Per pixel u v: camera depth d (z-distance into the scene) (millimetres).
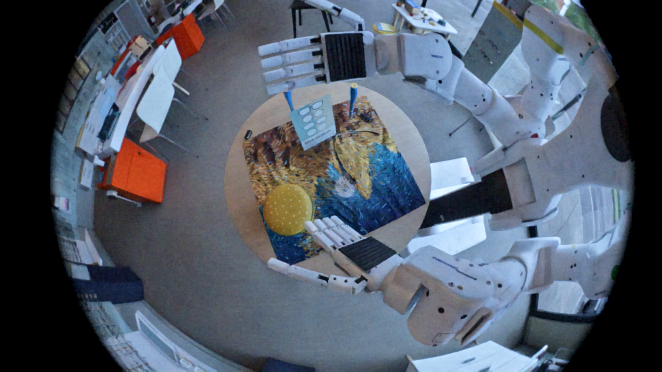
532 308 890
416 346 937
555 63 135
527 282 184
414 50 222
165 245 1074
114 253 899
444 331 136
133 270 913
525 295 988
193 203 1208
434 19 1387
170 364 323
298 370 801
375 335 981
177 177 1264
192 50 1727
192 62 1744
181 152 1336
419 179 526
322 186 510
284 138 550
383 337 975
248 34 1870
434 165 955
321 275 221
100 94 883
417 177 528
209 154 1337
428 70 245
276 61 218
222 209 1211
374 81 1593
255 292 1049
